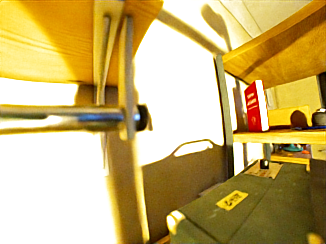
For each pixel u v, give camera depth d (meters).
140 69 0.325
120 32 0.120
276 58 0.437
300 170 0.170
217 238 0.079
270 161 0.246
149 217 0.302
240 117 0.655
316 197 0.074
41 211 0.178
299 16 0.273
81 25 0.100
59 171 0.203
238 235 0.078
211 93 0.506
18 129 0.057
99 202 0.240
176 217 0.110
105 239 0.233
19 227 0.164
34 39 0.106
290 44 0.352
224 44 0.650
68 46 0.124
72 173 0.217
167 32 0.396
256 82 0.445
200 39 0.508
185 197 0.379
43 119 0.063
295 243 0.068
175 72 0.398
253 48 0.382
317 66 0.508
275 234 0.074
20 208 0.165
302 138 0.280
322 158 1.088
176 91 0.393
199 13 0.539
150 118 0.331
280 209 0.097
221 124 0.529
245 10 0.848
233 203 0.121
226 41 0.675
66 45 0.122
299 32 0.306
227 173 0.533
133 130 0.095
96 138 0.247
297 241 0.069
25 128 0.059
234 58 0.456
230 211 0.109
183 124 0.398
